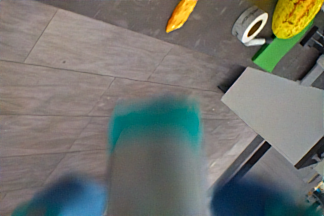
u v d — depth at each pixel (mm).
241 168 7676
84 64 2686
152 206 69
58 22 2291
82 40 2517
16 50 2233
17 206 3372
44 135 2938
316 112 3897
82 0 692
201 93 4206
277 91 4053
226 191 138
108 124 3417
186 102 119
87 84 2854
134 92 3336
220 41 1114
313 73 1848
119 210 70
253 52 1312
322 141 3868
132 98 3380
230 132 5758
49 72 2522
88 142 3407
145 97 3510
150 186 72
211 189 7330
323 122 3870
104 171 3985
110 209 71
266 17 1107
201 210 70
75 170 3592
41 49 2347
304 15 1119
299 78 1851
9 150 2795
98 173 3929
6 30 2100
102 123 3344
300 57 1655
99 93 3024
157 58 3209
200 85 4059
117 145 83
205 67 3859
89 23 2455
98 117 3242
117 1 748
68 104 2870
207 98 4397
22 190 3253
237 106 4221
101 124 3344
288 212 125
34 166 3129
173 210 68
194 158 79
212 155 5955
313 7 1107
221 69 4121
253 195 133
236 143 6345
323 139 3865
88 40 2552
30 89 2516
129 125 88
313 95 3910
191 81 3870
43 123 2834
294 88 3985
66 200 141
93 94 2983
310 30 1510
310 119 3919
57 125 2957
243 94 4196
